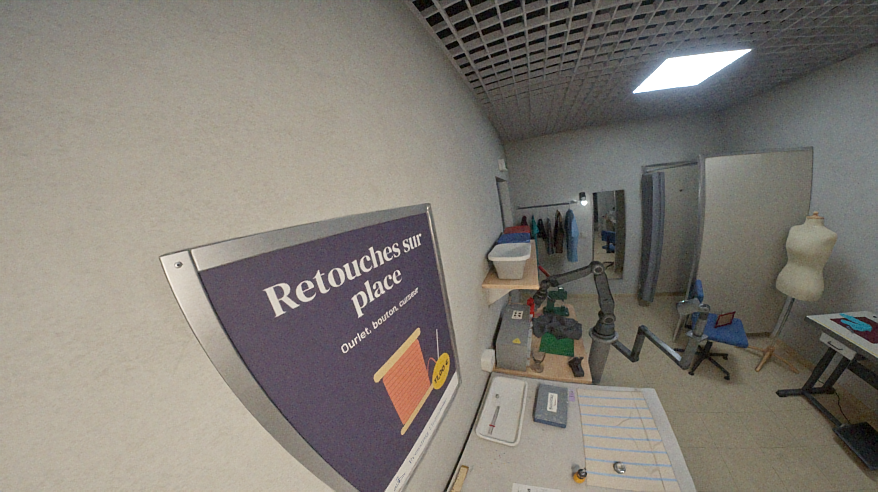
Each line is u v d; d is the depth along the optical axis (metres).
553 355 0.976
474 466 0.515
